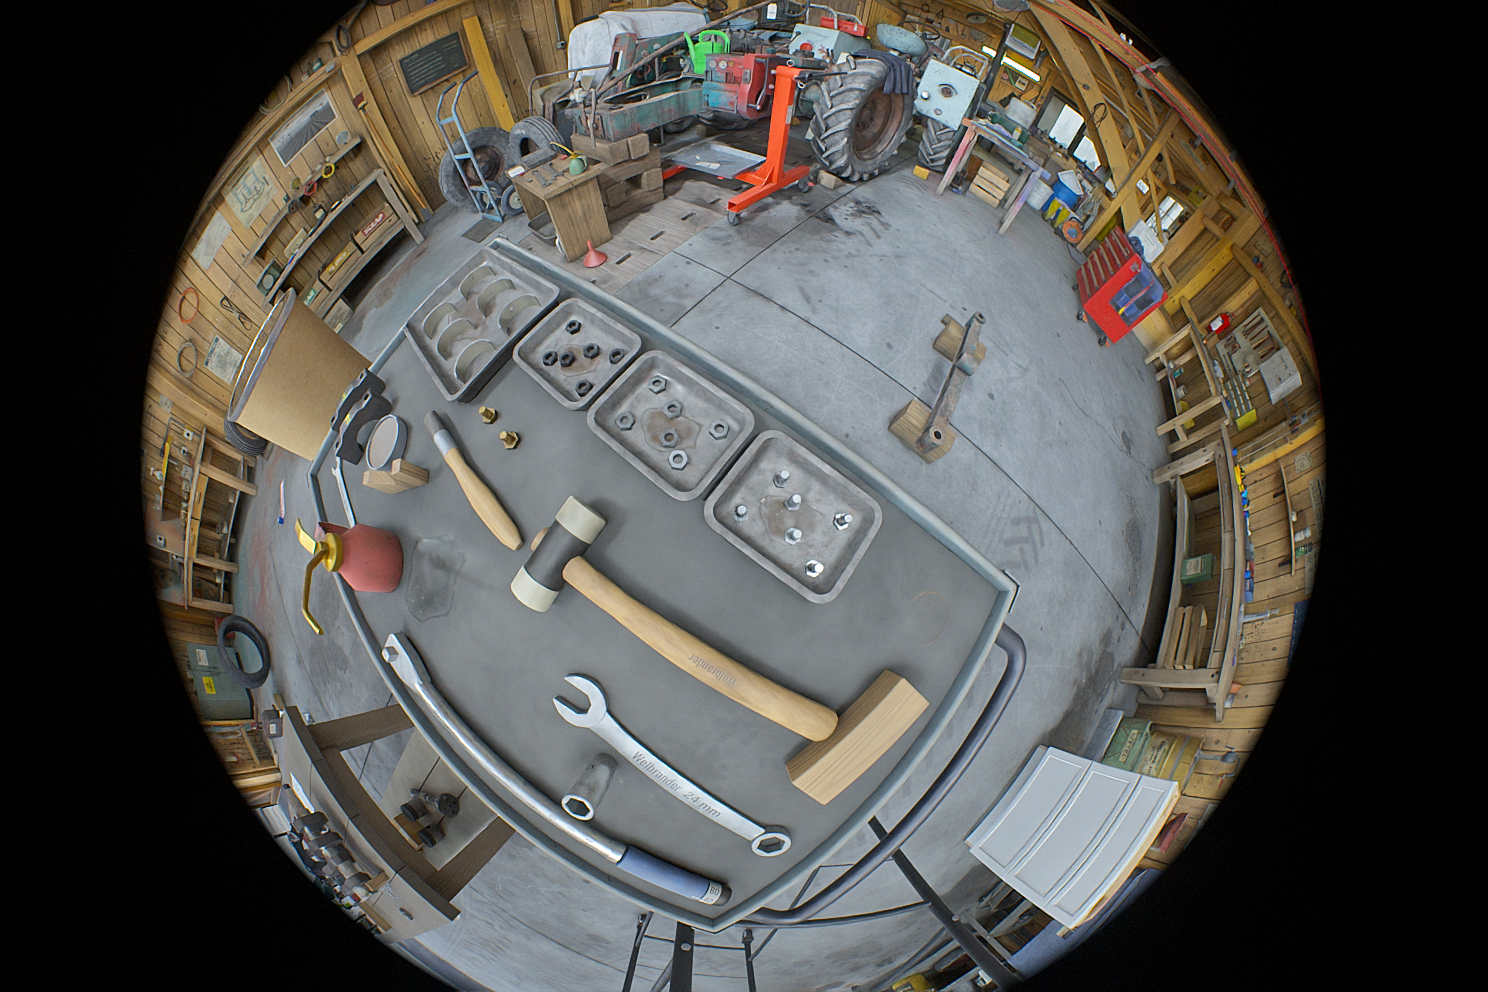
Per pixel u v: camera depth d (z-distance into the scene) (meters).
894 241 1.658
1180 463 0.977
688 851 0.185
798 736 0.236
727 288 1.431
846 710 0.242
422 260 1.584
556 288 0.339
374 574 0.211
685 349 0.334
